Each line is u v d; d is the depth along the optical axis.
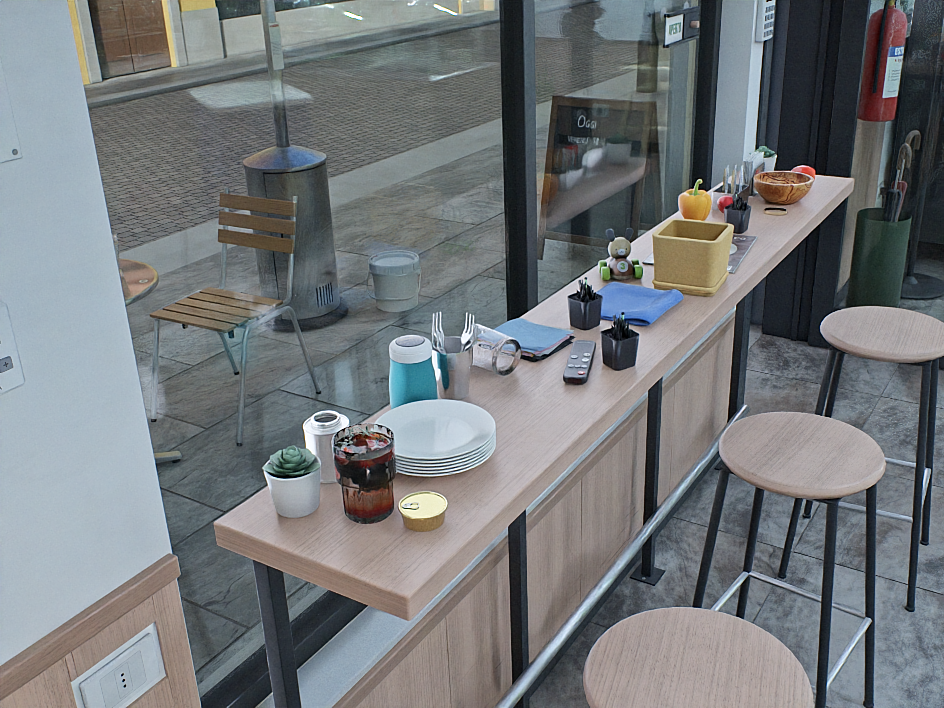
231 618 2.859
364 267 5.646
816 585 2.896
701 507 3.290
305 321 4.803
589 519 2.652
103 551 1.281
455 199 6.897
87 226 1.169
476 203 6.783
